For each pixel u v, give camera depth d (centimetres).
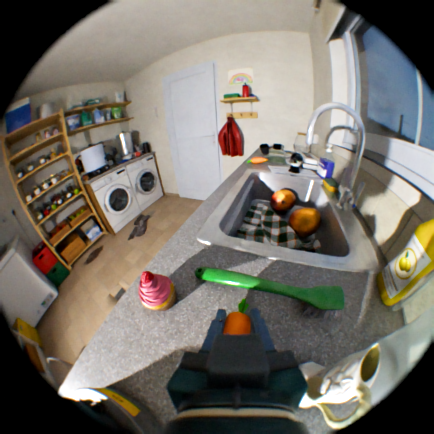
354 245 26.2
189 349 13.8
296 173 69.9
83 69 47.0
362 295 15.9
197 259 28.1
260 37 65.9
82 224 141.9
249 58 88.5
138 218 194.9
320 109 26.7
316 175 68.9
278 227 57.3
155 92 142.2
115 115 145.5
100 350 10.0
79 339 46.8
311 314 16.5
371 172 30.7
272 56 79.4
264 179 73.6
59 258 89.7
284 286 17.7
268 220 62.8
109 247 146.3
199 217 40.4
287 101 108.2
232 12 33.7
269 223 61.4
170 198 247.6
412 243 9.3
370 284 17.0
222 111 139.5
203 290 22.3
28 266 40.2
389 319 9.2
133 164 176.3
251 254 28.6
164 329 16.1
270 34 59.8
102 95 115.0
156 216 201.2
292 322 16.2
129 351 11.8
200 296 21.4
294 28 42.6
